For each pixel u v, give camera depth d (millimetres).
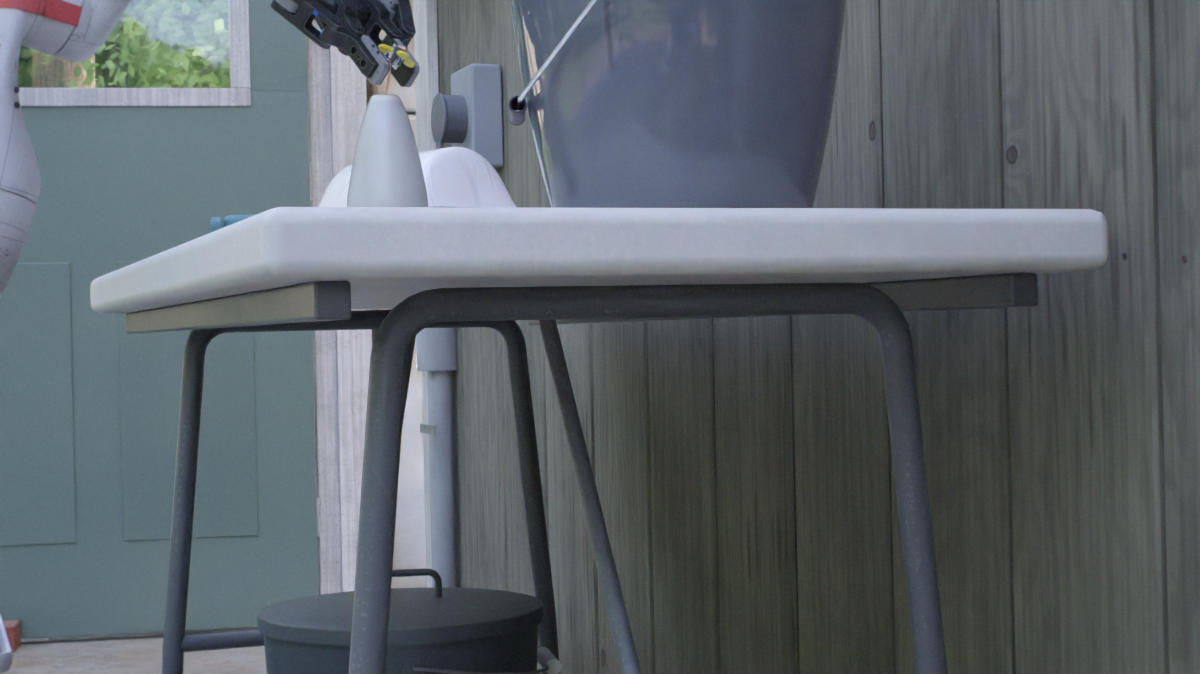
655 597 2294
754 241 1225
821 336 1857
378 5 1496
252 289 1330
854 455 1797
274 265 1117
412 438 4401
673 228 1205
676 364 2215
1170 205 1336
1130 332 1383
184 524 2153
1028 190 1506
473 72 2825
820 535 1868
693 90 1366
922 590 1402
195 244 1395
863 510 1782
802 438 1902
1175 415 1335
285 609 1965
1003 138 1539
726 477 2084
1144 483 1371
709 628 2138
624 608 1423
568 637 2608
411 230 1144
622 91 1375
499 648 1893
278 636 1889
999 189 1550
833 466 1839
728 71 1368
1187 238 1319
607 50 1375
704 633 2152
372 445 1258
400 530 4389
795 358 1913
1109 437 1410
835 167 1821
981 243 1286
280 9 1458
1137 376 1376
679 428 2210
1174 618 1341
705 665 2151
